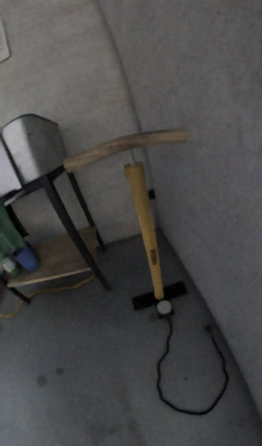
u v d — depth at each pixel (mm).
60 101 511
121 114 599
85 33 311
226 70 110
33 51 314
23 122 270
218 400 167
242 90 111
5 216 330
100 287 724
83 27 285
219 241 330
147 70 307
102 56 409
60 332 534
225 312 339
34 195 745
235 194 229
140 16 140
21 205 758
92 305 639
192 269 578
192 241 512
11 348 451
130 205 885
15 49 272
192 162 345
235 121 157
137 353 407
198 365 304
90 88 502
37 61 357
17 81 390
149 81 337
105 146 239
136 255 853
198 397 206
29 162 332
